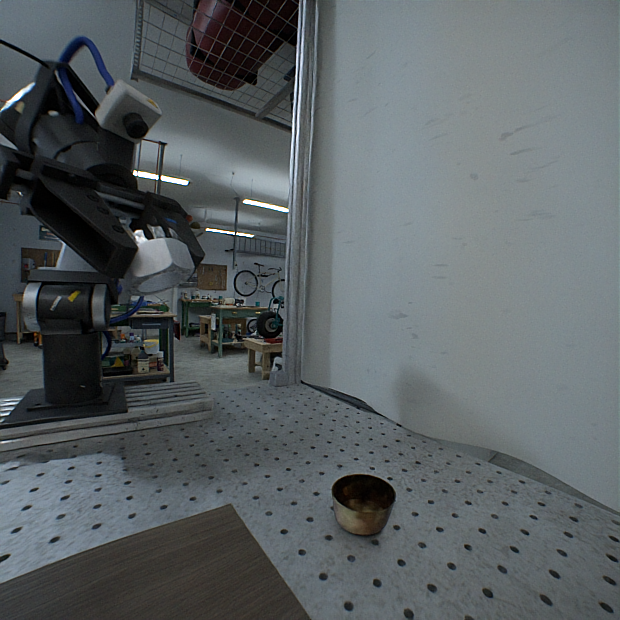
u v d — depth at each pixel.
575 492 1.365
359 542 0.199
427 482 0.276
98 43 1.685
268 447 0.344
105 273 0.166
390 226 0.454
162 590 0.150
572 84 0.258
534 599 0.150
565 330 0.273
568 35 0.259
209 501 0.237
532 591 0.154
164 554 0.175
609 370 0.231
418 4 0.381
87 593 0.145
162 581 0.156
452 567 0.177
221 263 7.355
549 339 0.289
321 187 0.588
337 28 0.547
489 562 0.175
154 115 0.210
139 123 0.198
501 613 0.143
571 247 0.267
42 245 4.998
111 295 0.380
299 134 0.573
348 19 0.525
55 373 0.313
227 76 1.504
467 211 0.347
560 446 0.268
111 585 0.150
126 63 1.856
